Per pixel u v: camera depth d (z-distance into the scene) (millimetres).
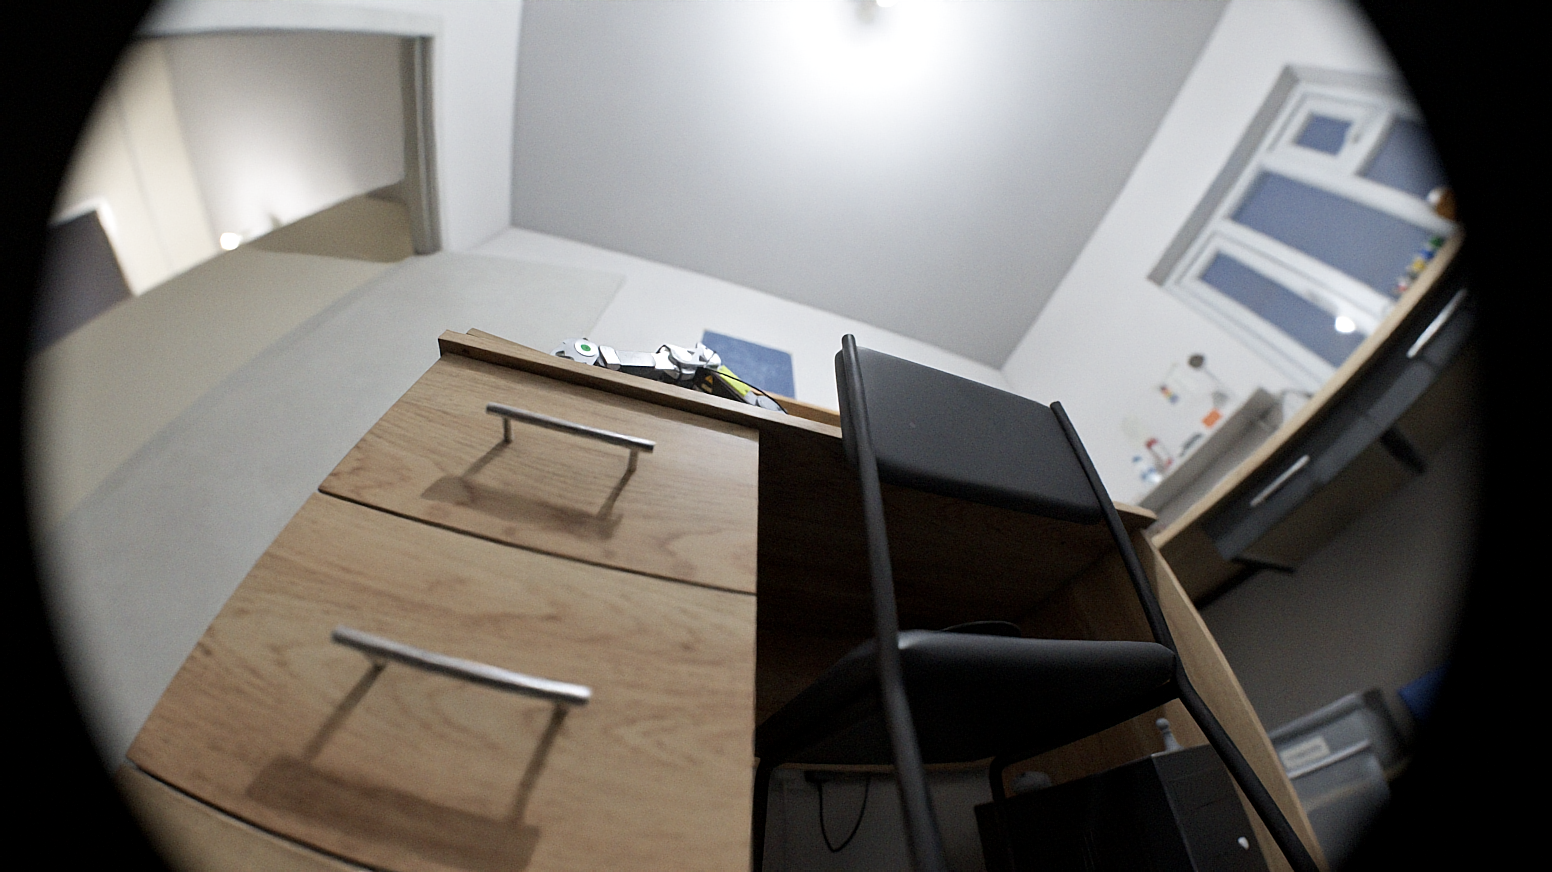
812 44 1634
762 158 1961
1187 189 1545
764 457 572
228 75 1470
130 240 1503
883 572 343
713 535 399
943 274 2309
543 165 1968
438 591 282
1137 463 1564
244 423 763
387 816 177
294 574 247
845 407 491
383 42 1525
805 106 1804
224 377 930
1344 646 775
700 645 319
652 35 1614
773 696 783
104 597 417
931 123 1820
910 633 320
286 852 143
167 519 554
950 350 2624
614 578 338
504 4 1393
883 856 662
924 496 618
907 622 892
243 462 694
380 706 216
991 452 505
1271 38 1104
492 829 193
